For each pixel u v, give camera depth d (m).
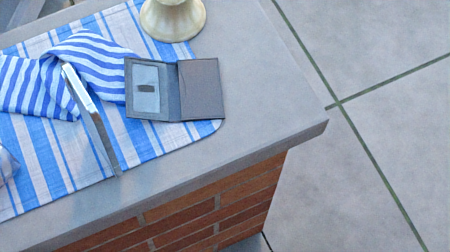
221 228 0.994
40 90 0.653
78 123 0.644
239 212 0.954
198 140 0.640
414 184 1.218
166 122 0.646
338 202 1.199
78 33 0.675
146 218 0.765
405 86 1.325
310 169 1.231
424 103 1.306
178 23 0.680
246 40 0.698
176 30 0.684
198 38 0.698
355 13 1.414
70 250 0.742
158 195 0.617
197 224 0.903
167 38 0.687
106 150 0.537
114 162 0.568
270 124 0.650
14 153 0.626
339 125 1.278
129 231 0.781
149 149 0.631
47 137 0.635
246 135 0.643
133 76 0.650
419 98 1.312
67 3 1.414
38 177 0.614
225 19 0.711
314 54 1.358
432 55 1.365
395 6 1.427
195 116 0.644
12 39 0.695
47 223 0.594
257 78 0.675
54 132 0.638
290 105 0.660
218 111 0.649
